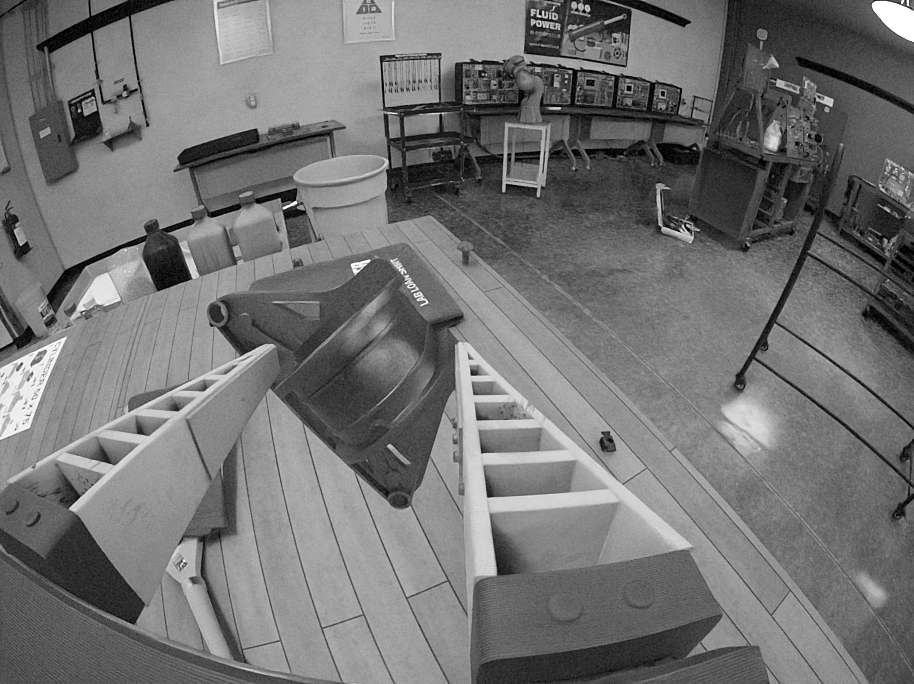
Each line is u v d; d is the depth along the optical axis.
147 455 0.067
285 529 0.344
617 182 4.061
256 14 2.357
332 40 2.847
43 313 1.963
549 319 2.071
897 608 0.612
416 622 0.282
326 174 2.213
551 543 0.062
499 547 0.061
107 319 0.623
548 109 3.722
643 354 1.855
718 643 0.237
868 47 2.302
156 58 2.140
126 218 2.840
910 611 0.562
